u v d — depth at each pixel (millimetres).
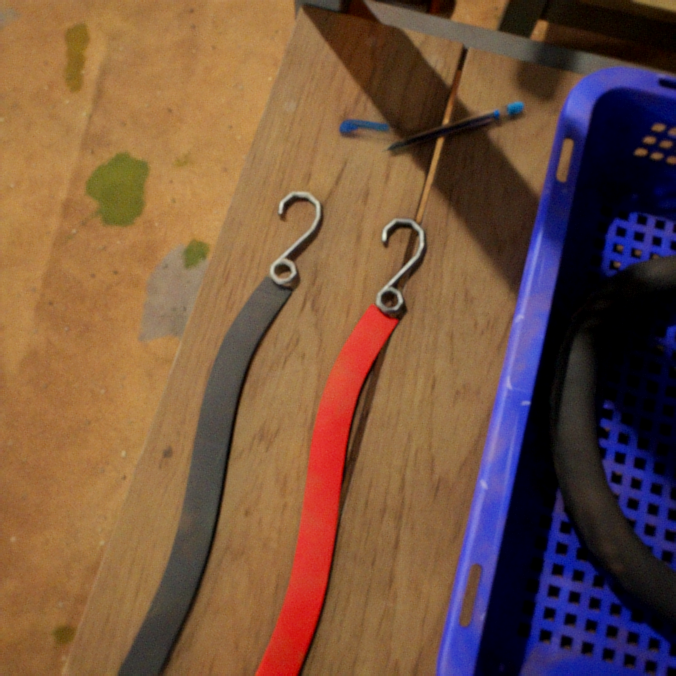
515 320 347
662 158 418
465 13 749
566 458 370
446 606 382
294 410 410
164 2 749
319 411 406
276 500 396
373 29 482
